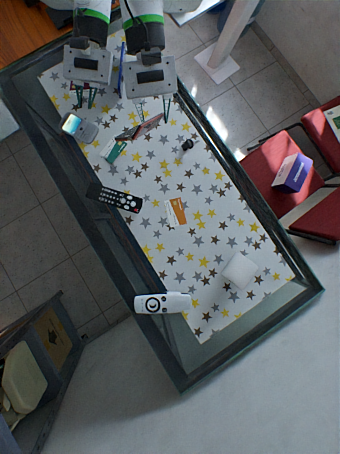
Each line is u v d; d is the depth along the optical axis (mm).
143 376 850
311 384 486
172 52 1832
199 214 703
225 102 1773
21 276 1581
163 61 572
